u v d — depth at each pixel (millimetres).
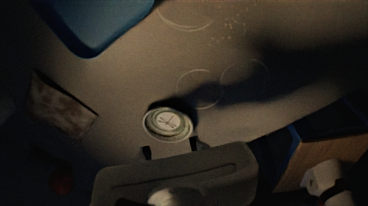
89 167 516
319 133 499
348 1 173
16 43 260
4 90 333
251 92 290
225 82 283
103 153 449
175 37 244
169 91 303
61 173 498
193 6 215
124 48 260
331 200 441
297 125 544
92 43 255
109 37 247
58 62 283
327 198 459
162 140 351
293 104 297
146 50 260
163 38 247
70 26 237
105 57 272
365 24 186
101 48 257
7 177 1105
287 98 290
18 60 284
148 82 296
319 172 532
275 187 674
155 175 187
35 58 279
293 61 246
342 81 254
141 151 248
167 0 213
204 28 233
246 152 190
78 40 251
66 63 283
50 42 258
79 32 244
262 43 236
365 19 181
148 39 249
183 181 176
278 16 209
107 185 180
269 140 1667
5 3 208
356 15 182
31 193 1230
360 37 200
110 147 426
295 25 212
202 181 169
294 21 209
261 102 301
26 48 266
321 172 525
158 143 394
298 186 666
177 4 215
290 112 309
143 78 291
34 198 1230
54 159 526
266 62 254
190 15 223
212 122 340
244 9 210
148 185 177
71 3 215
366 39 199
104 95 321
